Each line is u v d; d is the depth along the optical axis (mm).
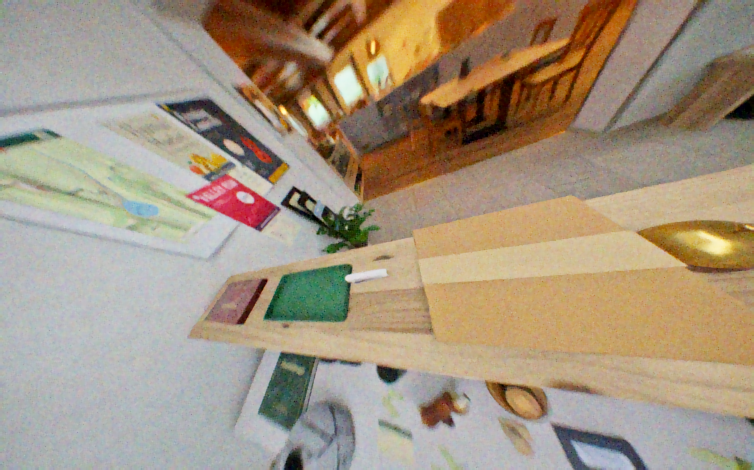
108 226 536
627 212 240
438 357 234
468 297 162
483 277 167
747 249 150
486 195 1628
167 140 745
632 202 245
